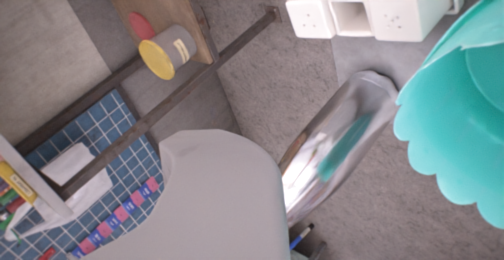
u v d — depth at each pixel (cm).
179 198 5.7
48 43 127.4
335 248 230.3
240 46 127.5
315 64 140.3
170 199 5.6
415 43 43.5
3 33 117.5
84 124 138.4
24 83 125.3
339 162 41.9
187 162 7.1
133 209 162.4
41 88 129.4
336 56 52.0
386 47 46.2
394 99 47.4
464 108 40.8
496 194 37.1
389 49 46.2
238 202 5.5
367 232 195.3
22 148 126.1
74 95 138.0
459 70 40.4
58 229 141.6
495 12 29.4
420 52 43.9
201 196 5.7
